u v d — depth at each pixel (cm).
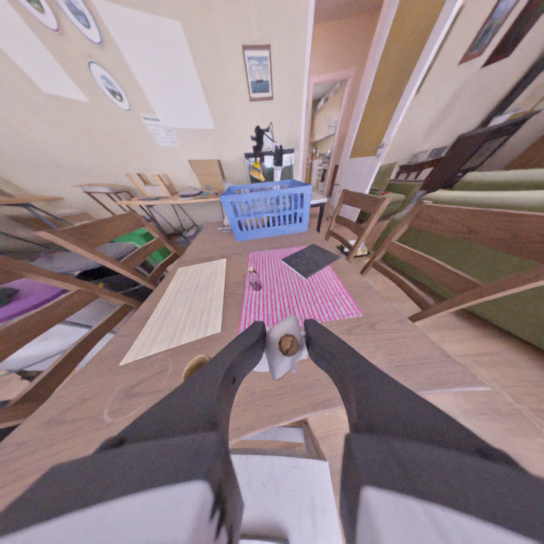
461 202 93.7
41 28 153.5
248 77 169.3
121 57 158.7
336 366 6.6
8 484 22.8
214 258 61.5
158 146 192.8
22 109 176.6
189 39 155.5
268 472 35.1
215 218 266.4
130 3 147.4
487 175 97.3
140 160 200.0
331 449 64.7
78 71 163.0
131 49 156.6
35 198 165.3
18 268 45.9
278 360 8.1
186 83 167.1
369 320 33.2
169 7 148.6
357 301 37.6
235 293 43.6
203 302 41.2
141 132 184.9
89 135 185.7
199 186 226.2
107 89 167.6
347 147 224.0
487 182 95.6
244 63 164.2
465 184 102.1
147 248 80.9
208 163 177.8
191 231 254.5
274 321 34.4
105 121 179.6
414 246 118.4
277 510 32.5
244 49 160.5
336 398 23.3
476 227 43.1
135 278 70.6
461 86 219.8
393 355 27.5
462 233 45.4
